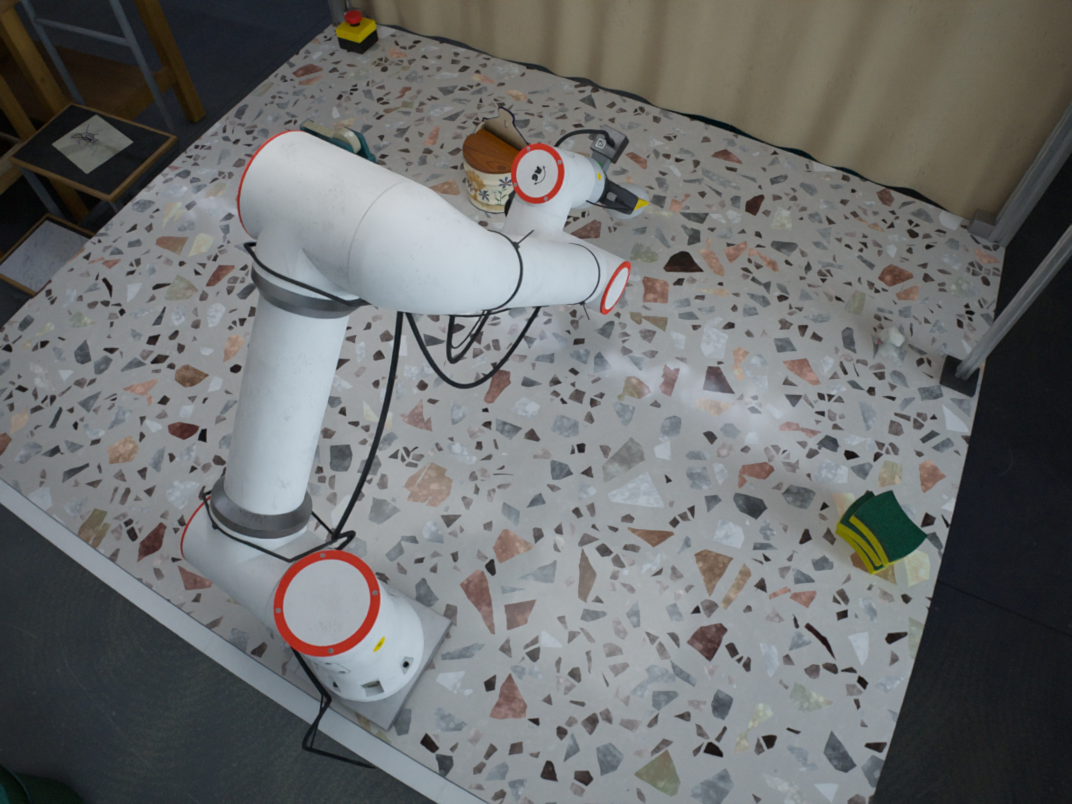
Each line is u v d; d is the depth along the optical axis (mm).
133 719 1678
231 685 1726
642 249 1311
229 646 956
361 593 763
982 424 2075
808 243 1317
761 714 899
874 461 1083
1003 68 1113
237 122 1527
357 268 612
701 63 1403
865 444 1099
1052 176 1151
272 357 697
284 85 1592
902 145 1311
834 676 920
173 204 1399
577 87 1563
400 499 1065
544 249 771
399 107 1537
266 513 777
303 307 663
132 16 3338
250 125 1520
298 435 745
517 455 1100
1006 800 1536
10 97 2077
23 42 2039
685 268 1287
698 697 913
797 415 1128
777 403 1140
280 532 785
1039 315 2287
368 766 1180
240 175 1437
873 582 985
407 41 1670
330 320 696
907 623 953
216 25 3247
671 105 1509
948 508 1039
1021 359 2195
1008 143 1193
